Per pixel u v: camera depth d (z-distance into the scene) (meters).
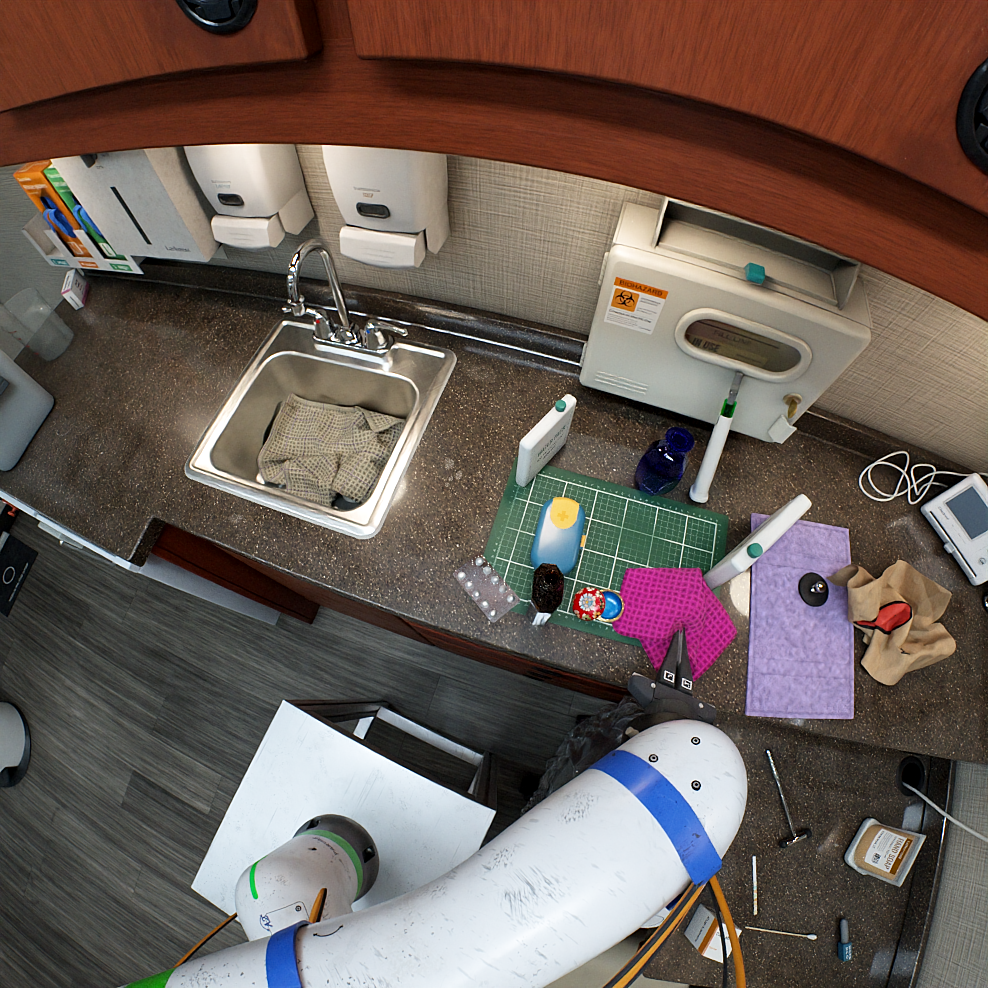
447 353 0.829
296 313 0.633
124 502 0.717
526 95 0.213
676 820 0.238
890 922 0.574
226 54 0.199
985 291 0.202
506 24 0.166
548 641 0.638
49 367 0.853
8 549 1.600
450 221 0.650
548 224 0.608
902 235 0.202
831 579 0.657
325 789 0.693
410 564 0.681
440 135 0.248
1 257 1.034
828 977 0.545
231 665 1.462
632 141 0.220
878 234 0.209
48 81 0.215
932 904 0.538
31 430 0.764
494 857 0.237
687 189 0.234
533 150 0.243
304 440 0.918
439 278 0.766
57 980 0.944
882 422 0.698
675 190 0.238
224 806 1.274
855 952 0.559
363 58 0.196
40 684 1.388
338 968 0.175
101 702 1.381
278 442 0.911
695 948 0.591
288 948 0.182
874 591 0.579
